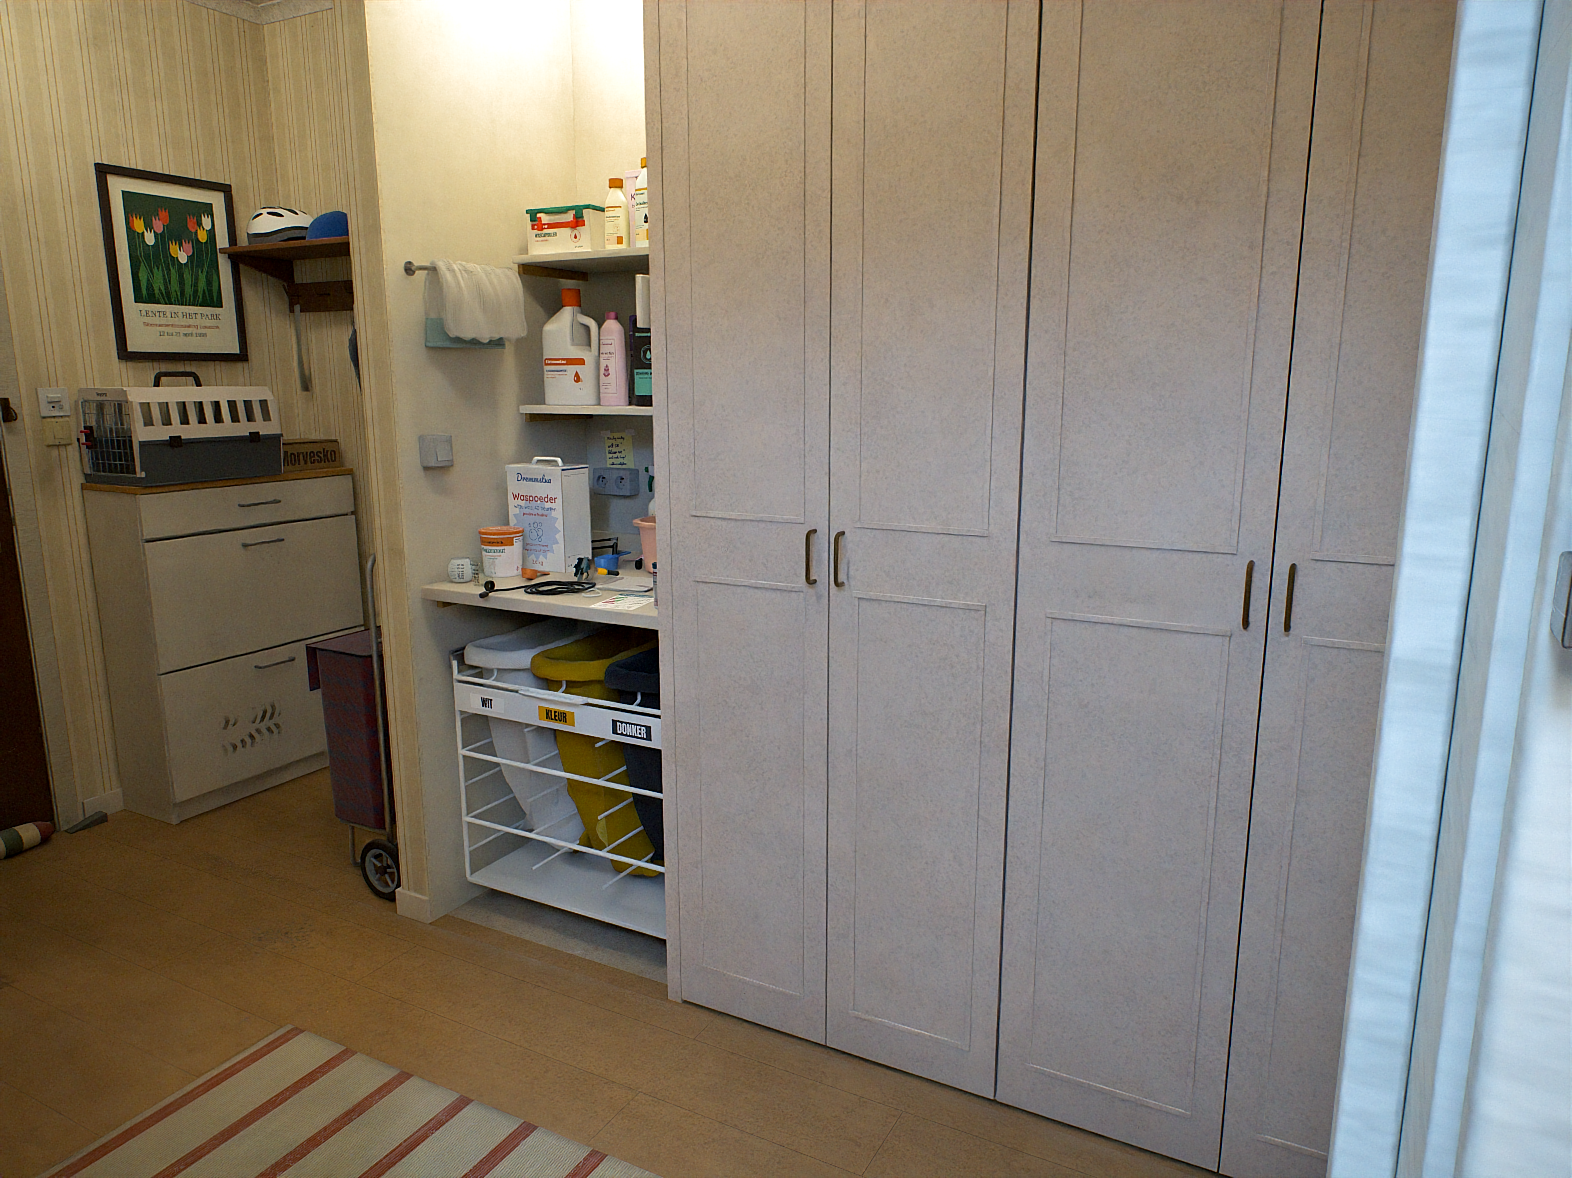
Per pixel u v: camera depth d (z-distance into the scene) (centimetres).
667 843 233.1
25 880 298.5
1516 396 16.5
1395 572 22.1
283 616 360.1
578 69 291.1
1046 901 192.9
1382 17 146.6
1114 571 176.9
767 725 215.1
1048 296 174.3
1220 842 176.3
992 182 175.3
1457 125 18.9
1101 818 185.3
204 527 332.5
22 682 318.3
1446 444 19.8
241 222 365.7
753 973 227.8
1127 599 176.7
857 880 211.3
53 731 326.1
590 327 280.3
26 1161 191.5
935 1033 208.9
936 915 204.2
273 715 360.1
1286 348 159.1
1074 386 174.8
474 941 265.7
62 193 315.6
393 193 243.6
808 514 202.3
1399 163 148.5
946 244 180.8
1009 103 171.9
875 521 195.9
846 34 182.7
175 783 331.9
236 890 292.4
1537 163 16.9
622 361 273.7
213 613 337.8
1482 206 18.9
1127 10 161.4
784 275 196.1
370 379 251.3
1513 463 16.1
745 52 192.1
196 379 338.2
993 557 186.4
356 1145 194.6
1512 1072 16.1
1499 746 16.5
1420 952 21.5
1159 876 182.2
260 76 366.8
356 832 329.5
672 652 223.4
